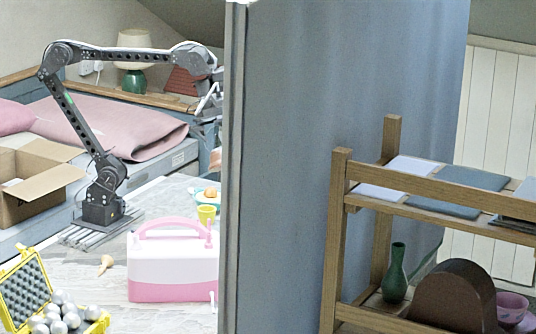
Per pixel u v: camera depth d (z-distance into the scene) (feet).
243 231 6.277
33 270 8.277
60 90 9.837
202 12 17.363
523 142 14.283
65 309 8.166
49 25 15.902
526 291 15.040
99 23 17.031
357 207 6.883
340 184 6.819
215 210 10.512
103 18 17.096
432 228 10.073
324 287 7.137
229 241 6.343
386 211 6.714
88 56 9.652
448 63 9.408
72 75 16.706
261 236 6.504
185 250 8.946
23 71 15.426
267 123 6.240
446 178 7.199
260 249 6.532
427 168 7.362
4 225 11.815
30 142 13.109
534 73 13.890
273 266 6.740
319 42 6.672
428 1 8.529
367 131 7.847
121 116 14.519
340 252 7.017
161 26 18.684
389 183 6.647
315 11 6.526
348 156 6.770
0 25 14.903
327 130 7.100
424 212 6.619
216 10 16.996
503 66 14.080
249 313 6.602
